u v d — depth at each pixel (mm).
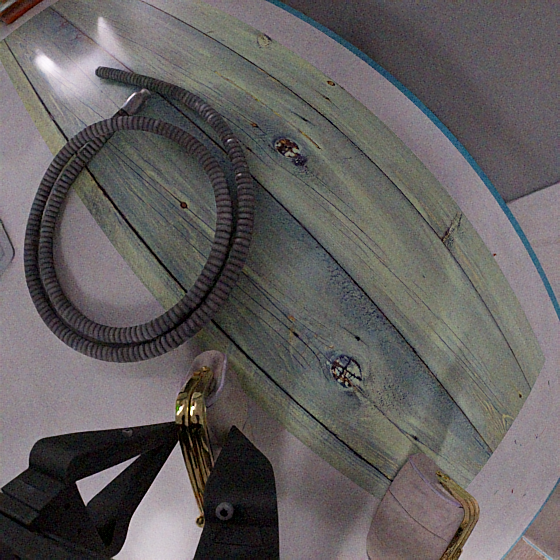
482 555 197
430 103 608
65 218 176
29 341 161
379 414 193
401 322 202
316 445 184
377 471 188
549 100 320
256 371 184
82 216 179
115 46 193
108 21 195
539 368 227
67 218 176
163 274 182
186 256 185
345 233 203
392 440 192
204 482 92
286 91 211
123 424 168
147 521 159
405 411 196
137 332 164
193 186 191
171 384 178
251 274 190
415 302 206
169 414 175
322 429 186
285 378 186
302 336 191
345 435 188
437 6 347
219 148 196
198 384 118
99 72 177
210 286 177
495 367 214
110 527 57
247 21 221
